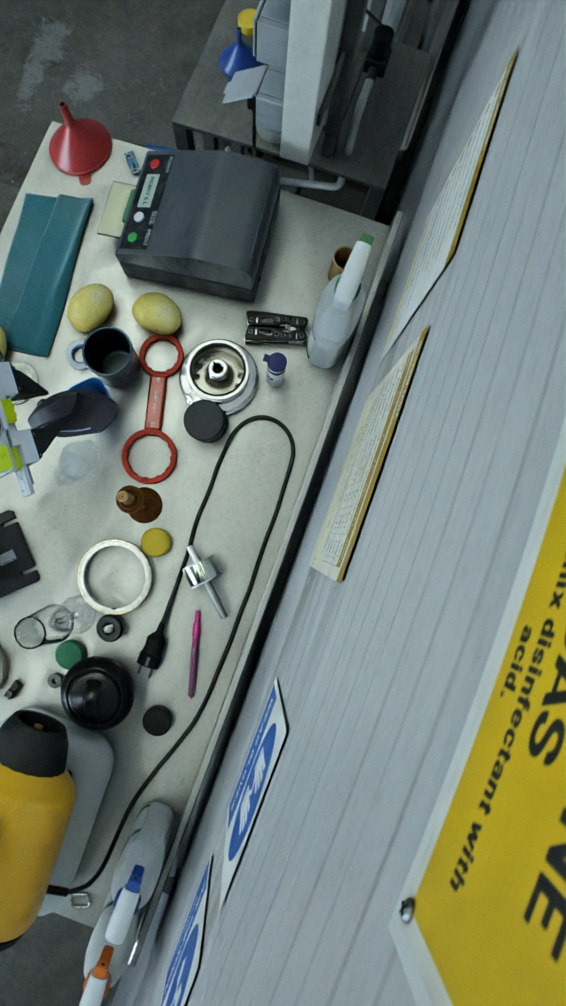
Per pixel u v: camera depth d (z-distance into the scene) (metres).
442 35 1.704
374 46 1.056
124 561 1.072
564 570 0.147
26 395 0.831
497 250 0.351
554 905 0.104
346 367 1.035
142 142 2.055
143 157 1.128
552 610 0.146
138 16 2.095
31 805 0.760
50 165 1.129
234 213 0.975
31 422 0.856
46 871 0.793
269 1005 0.257
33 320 1.103
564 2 0.390
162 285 1.109
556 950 0.099
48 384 1.096
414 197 1.254
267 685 0.768
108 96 2.070
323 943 0.223
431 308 0.528
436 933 0.140
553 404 0.198
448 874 0.146
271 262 1.111
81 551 1.074
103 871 1.032
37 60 2.084
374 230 1.115
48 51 2.086
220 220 0.973
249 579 1.069
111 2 2.100
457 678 0.199
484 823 0.139
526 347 0.244
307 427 1.088
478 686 0.172
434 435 0.356
